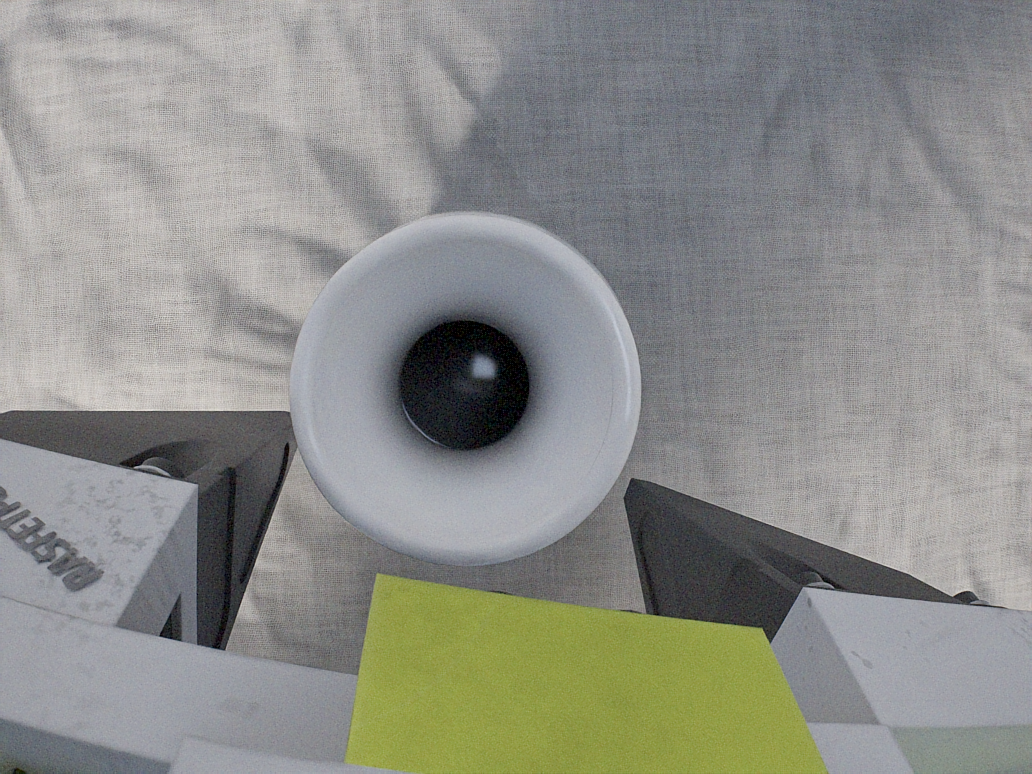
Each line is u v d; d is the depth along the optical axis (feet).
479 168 0.652
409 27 0.645
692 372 0.668
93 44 0.627
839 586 0.275
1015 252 0.684
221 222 0.641
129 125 0.632
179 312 0.641
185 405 0.644
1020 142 0.681
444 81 0.648
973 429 0.686
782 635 0.249
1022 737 0.198
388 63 0.645
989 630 0.243
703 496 0.672
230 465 0.263
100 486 0.197
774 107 0.665
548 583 0.666
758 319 0.670
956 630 0.238
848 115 0.669
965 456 0.686
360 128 0.645
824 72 0.667
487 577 0.663
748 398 0.671
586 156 0.657
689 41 0.659
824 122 0.668
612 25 0.655
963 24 0.674
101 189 0.633
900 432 0.681
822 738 0.173
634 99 0.658
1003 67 0.678
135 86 0.632
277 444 0.348
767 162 0.666
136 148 0.634
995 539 0.691
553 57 0.653
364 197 0.647
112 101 0.631
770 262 0.669
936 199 0.677
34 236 0.630
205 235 0.640
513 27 0.650
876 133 0.672
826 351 0.674
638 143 0.659
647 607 0.383
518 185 0.654
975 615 0.251
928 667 0.215
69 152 0.630
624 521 0.668
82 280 0.634
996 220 0.682
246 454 0.287
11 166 0.626
